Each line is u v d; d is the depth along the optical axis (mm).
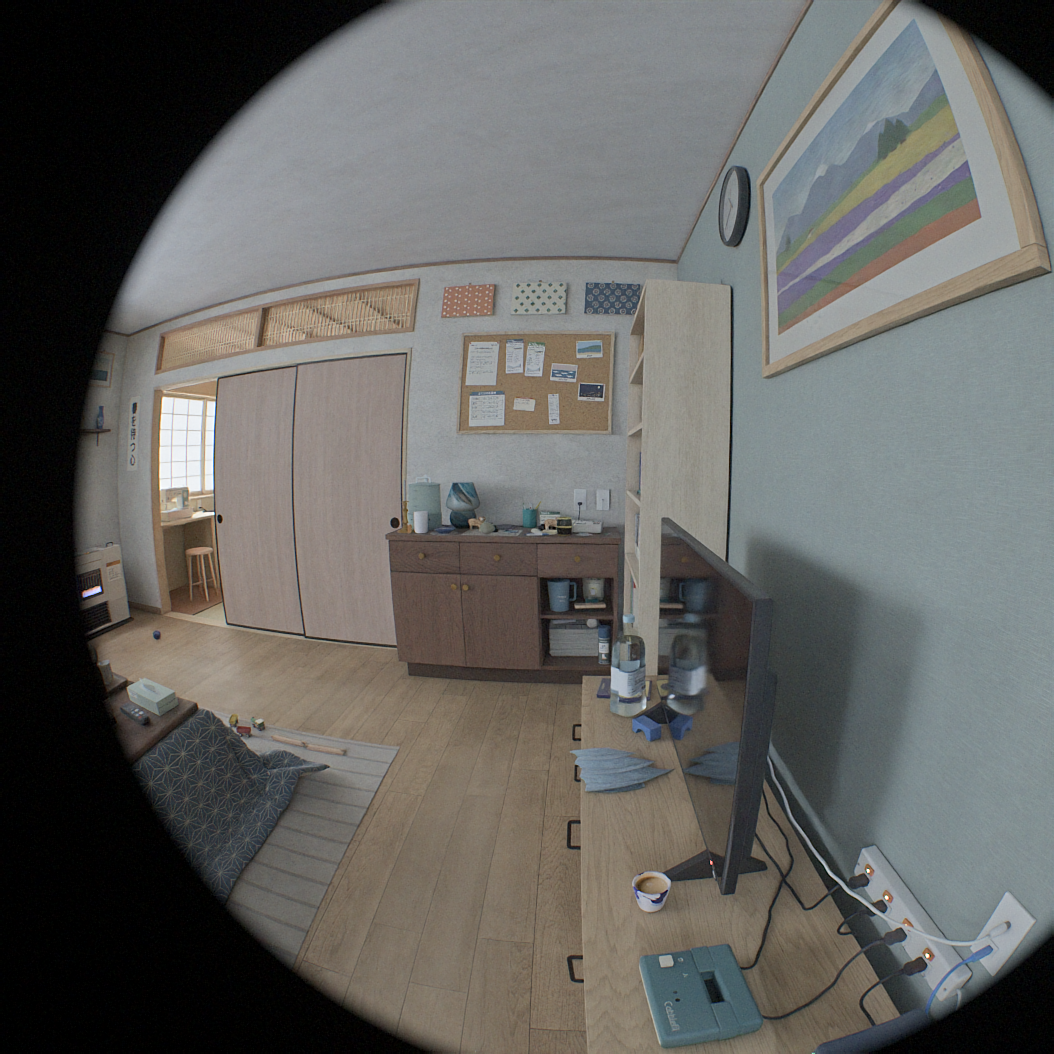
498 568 2561
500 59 1022
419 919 963
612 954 596
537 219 2296
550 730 2194
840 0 606
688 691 1041
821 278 972
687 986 493
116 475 2506
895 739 708
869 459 849
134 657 1893
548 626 3052
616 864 837
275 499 2832
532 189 1963
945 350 609
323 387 2771
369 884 1045
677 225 2400
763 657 636
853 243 816
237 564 2832
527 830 1468
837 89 739
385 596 2960
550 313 2856
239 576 2842
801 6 761
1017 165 361
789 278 1151
